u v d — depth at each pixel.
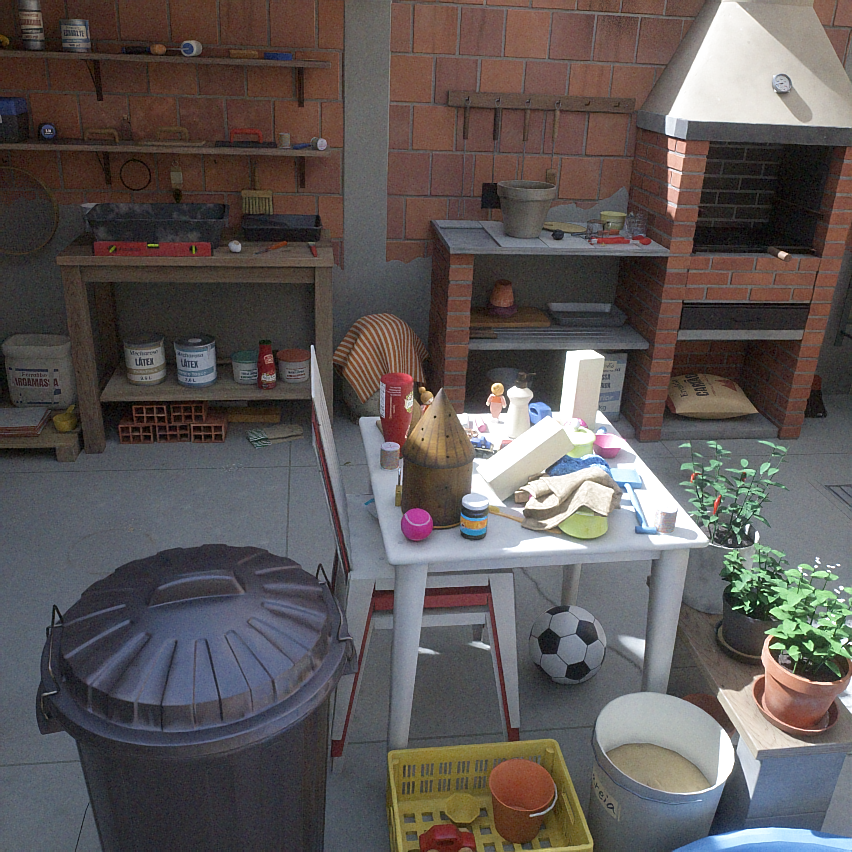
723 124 3.322
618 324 3.929
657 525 1.815
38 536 2.961
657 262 3.643
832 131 3.392
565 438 1.901
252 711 1.332
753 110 3.352
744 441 3.955
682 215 3.466
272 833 1.484
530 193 3.462
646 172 3.743
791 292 3.683
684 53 3.621
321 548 2.974
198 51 3.345
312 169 3.728
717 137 3.340
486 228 3.749
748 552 1.981
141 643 1.369
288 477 3.442
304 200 3.776
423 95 3.664
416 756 1.924
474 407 4.069
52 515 3.092
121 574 1.568
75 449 3.485
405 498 1.804
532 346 3.670
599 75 3.726
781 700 1.683
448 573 1.927
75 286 3.258
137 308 3.868
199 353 3.575
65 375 3.678
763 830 1.699
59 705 1.333
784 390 3.932
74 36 3.224
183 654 1.348
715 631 1.935
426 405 2.204
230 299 3.910
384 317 3.840
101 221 3.207
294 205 3.779
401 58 3.590
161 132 3.581
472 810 1.947
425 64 3.613
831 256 3.636
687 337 3.701
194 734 1.291
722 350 4.253
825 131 3.389
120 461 3.501
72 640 1.397
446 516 1.779
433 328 3.920
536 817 1.843
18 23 3.343
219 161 3.661
